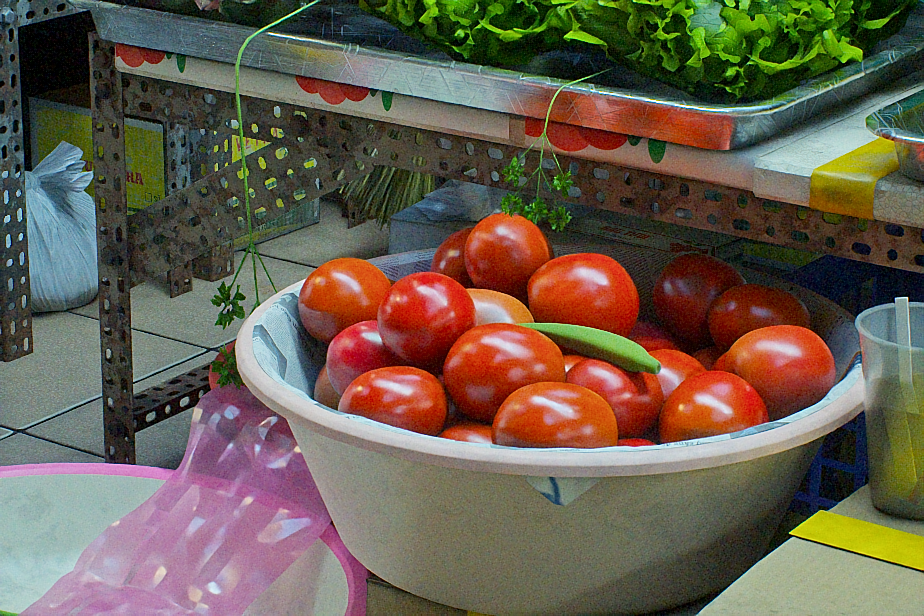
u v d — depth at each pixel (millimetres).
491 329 1678
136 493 2108
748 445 1600
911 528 1613
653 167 1831
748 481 1654
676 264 1904
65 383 2550
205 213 2131
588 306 1783
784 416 1722
